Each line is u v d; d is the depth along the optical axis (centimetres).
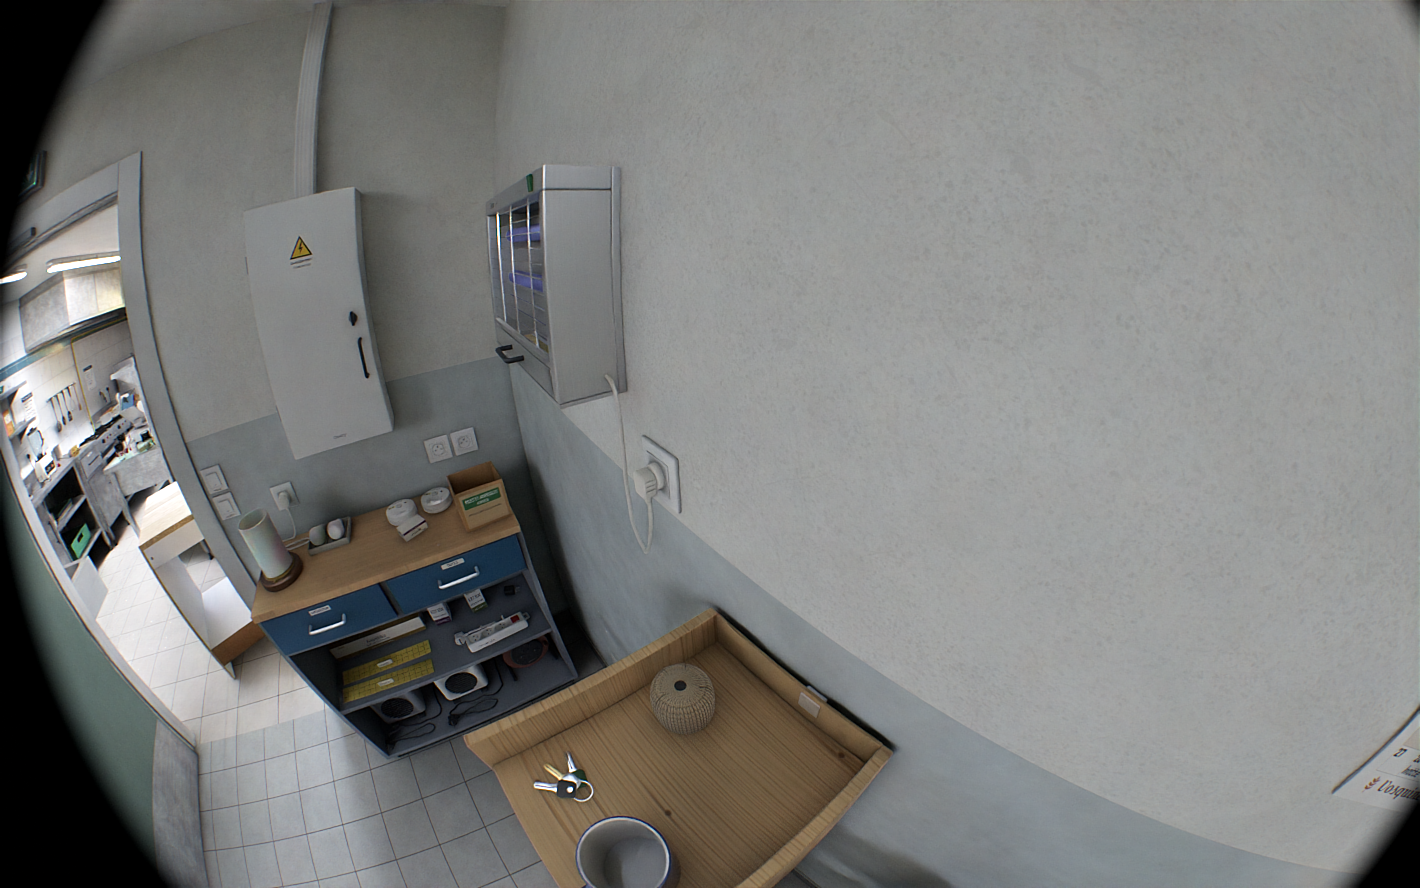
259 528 56.1
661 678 40.8
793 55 25.1
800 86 25.6
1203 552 13.9
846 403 30.3
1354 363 6.5
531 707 35.2
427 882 47.5
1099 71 12.7
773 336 34.1
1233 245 10.8
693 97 33.7
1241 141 8.8
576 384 51.1
